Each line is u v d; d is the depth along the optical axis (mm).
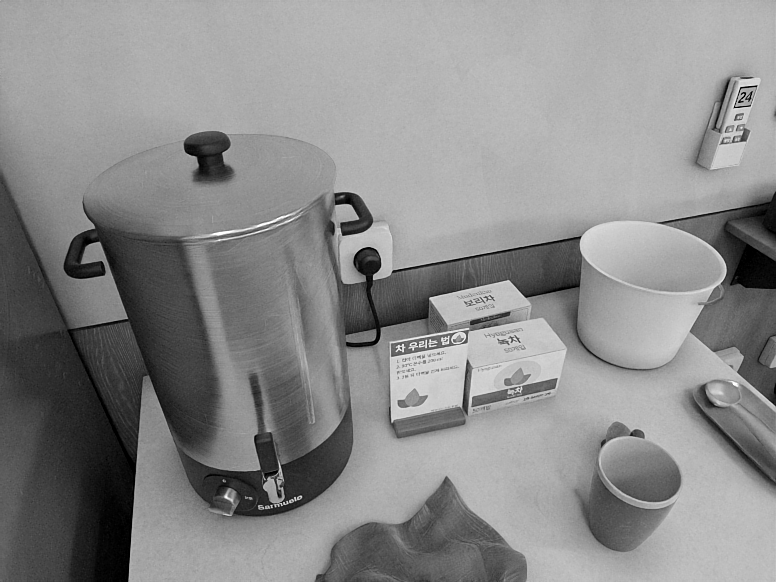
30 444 588
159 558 623
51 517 603
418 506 675
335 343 598
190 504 680
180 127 691
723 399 801
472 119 805
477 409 790
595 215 981
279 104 712
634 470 636
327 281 546
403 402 756
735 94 890
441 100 775
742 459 721
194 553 628
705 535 635
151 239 432
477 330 800
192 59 652
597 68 819
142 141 686
